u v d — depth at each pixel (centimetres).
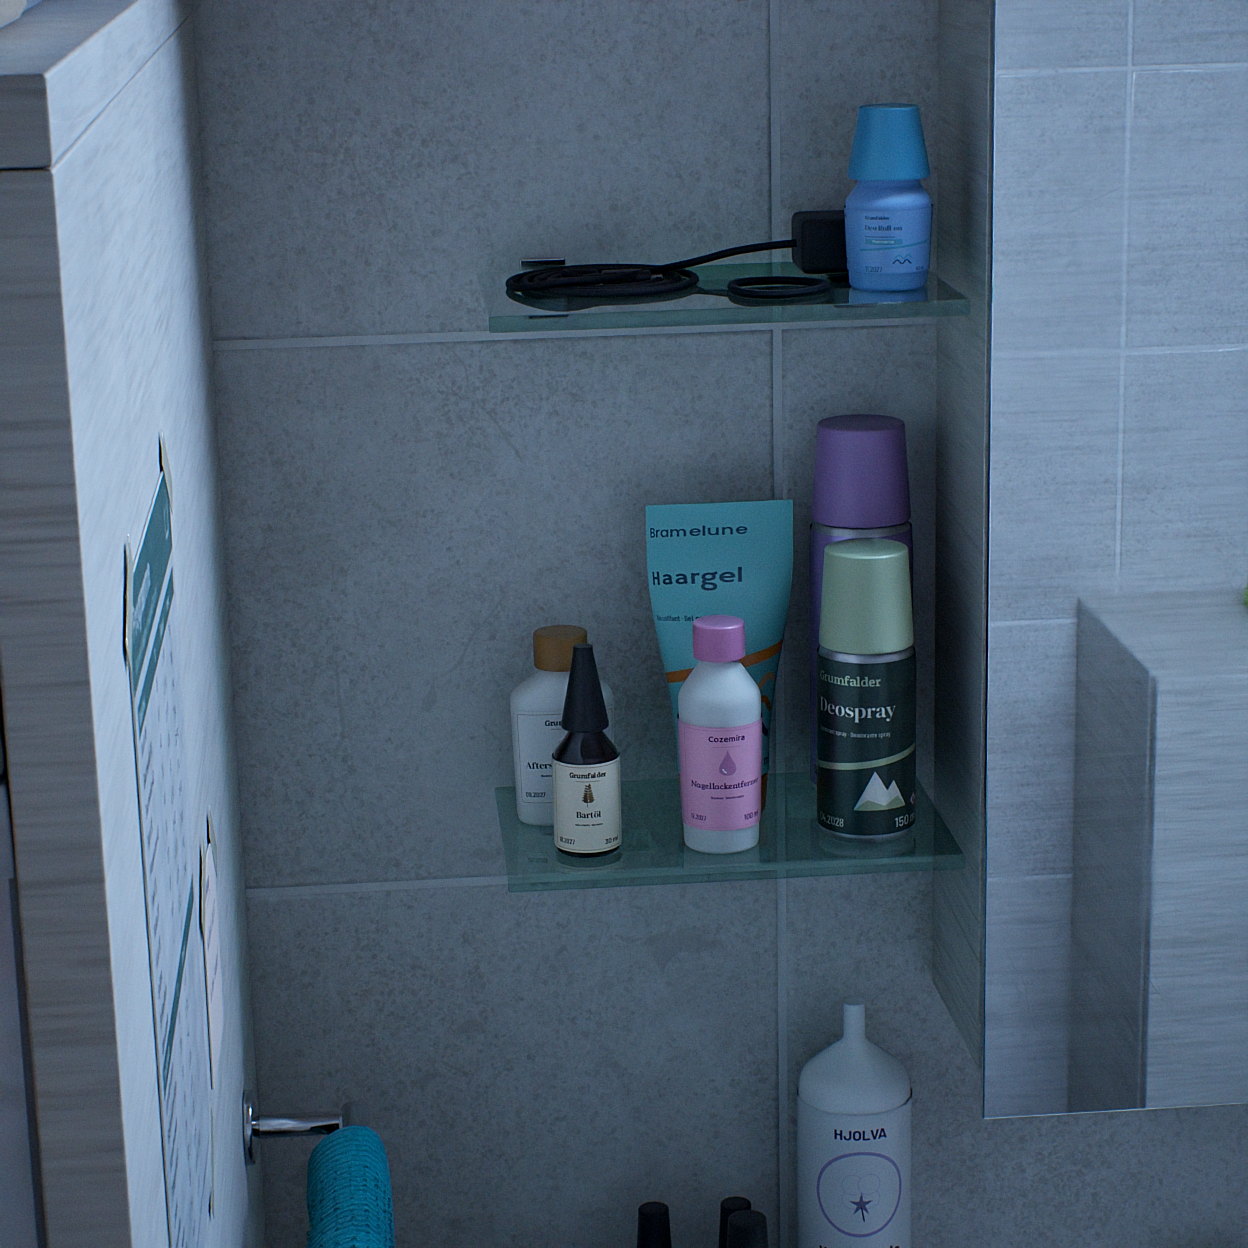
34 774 81.2
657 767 158.8
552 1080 163.1
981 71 139.9
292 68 147.3
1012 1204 167.8
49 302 77.8
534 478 154.0
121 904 86.5
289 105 147.7
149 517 102.5
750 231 151.6
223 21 146.3
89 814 81.7
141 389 102.7
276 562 153.9
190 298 133.4
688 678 145.7
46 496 79.2
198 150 145.5
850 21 149.2
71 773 81.3
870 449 148.9
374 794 157.8
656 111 149.5
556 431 153.4
